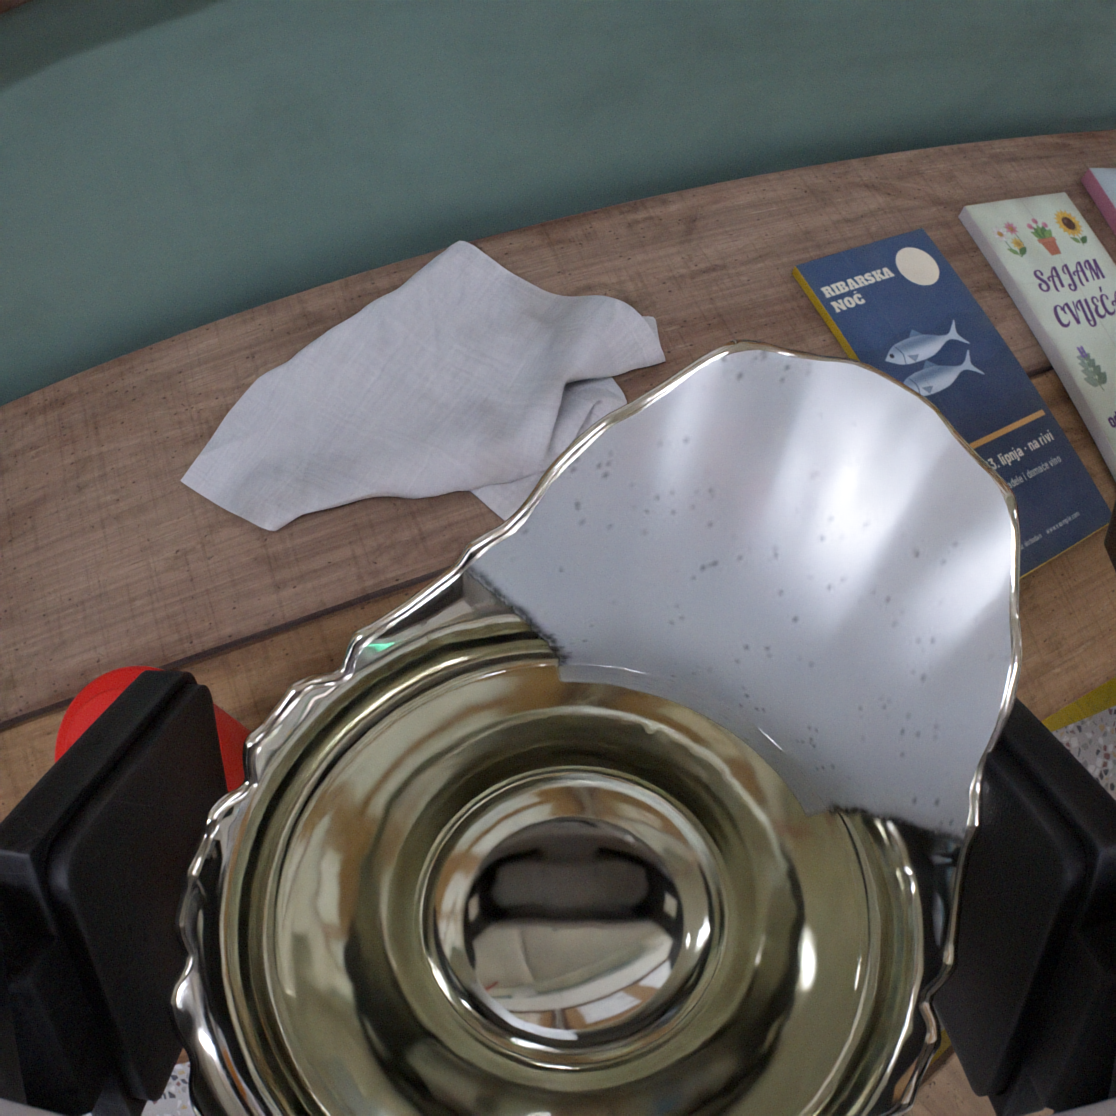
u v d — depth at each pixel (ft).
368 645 0.288
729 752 0.363
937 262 1.711
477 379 1.559
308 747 0.291
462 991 0.442
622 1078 0.405
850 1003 0.290
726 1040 0.385
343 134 1.399
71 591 1.382
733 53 1.532
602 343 1.496
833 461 0.282
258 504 1.431
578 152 1.662
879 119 1.853
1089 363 1.647
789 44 1.548
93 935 0.213
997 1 1.552
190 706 0.300
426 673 0.306
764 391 0.279
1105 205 1.843
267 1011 0.274
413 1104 0.322
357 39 1.225
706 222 1.724
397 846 0.423
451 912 0.458
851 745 0.290
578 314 1.548
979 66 1.755
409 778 0.385
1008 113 1.961
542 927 0.466
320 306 1.597
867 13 1.514
